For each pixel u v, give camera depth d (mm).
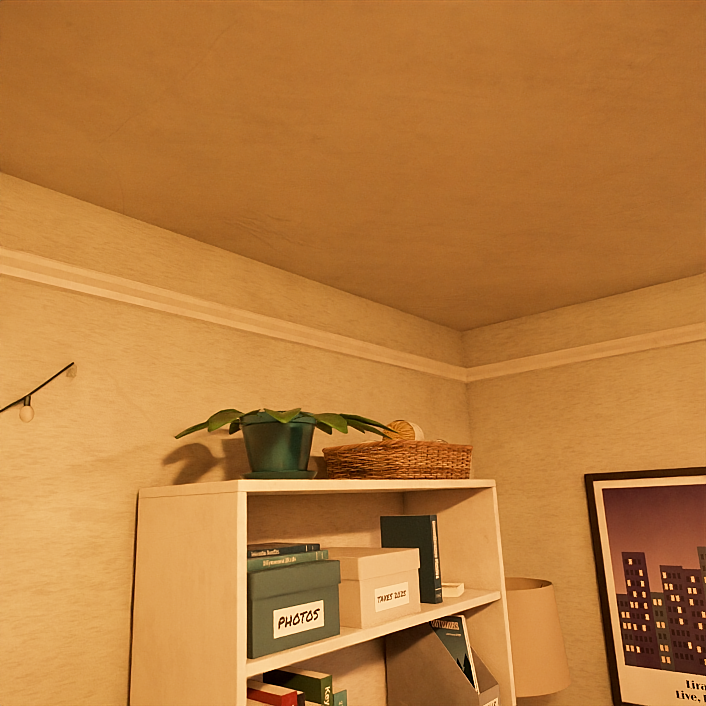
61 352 1039
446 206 1203
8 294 990
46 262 1024
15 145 946
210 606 895
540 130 965
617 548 1668
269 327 1403
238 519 886
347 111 897
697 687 1498
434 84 847
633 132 981
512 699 1365
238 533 881
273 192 1121
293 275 1520
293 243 1344
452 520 1533
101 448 1061
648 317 1719
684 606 1543
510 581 1798
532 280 1641
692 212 1275
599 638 1675
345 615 1088
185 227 1246
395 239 1346
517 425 1931
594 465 1755
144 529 1041
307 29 739
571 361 1836
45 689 925
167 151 979
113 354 1111
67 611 969
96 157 987
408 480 1219
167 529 997
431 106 894
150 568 1012
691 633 1524
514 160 1048
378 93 861
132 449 1105
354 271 1523
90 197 1111
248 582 907
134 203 1140
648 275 1640
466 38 764
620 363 1751
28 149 957
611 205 1229
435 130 953
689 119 952
